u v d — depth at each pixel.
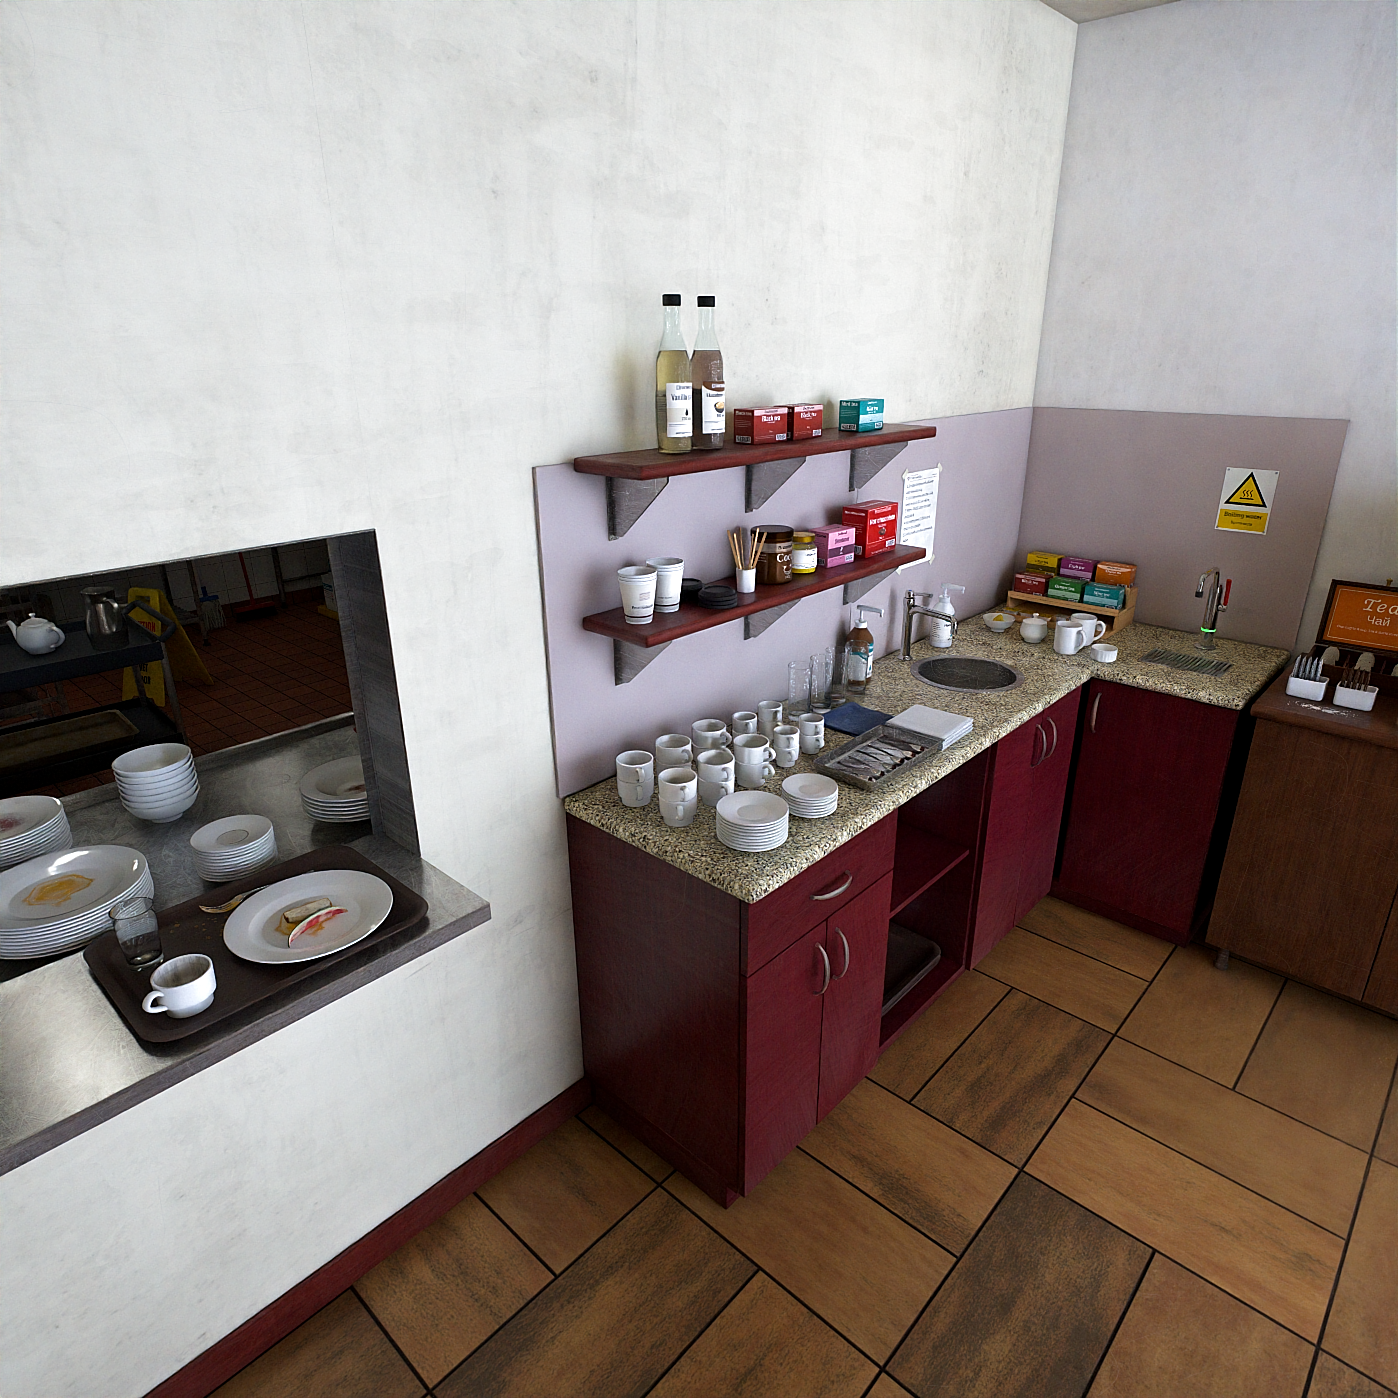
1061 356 3.188
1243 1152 2.205
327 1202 1.824
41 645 3.067
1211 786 2.691
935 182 2.517
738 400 2.142
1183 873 2.819
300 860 1.731
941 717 2.354
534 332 1.687
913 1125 2.286
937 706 2.511
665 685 2.179
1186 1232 2.008
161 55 1.175
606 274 1.775
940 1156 2.199
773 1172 2.159
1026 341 3.148
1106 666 2.812
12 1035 1.322
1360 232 2.556
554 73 1.590
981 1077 2.434
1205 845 2.750
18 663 3.000
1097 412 3.147
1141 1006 2.690
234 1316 1.727
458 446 1.628
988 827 2.526
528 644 1.856
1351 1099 2.357
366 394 1.482
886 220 2.394
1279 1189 2.108
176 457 1.301
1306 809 2.516
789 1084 2.014
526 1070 2.165
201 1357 1.685
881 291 2.455
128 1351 1.583
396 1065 1.869
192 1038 1.314
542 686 1.911
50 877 1.664
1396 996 2.492
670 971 1.939
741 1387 1.715
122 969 1.456
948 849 2.563
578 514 1.854
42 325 1.153
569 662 1.934
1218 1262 1.942
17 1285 1.418
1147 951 2.932
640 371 1.899
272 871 1.694
